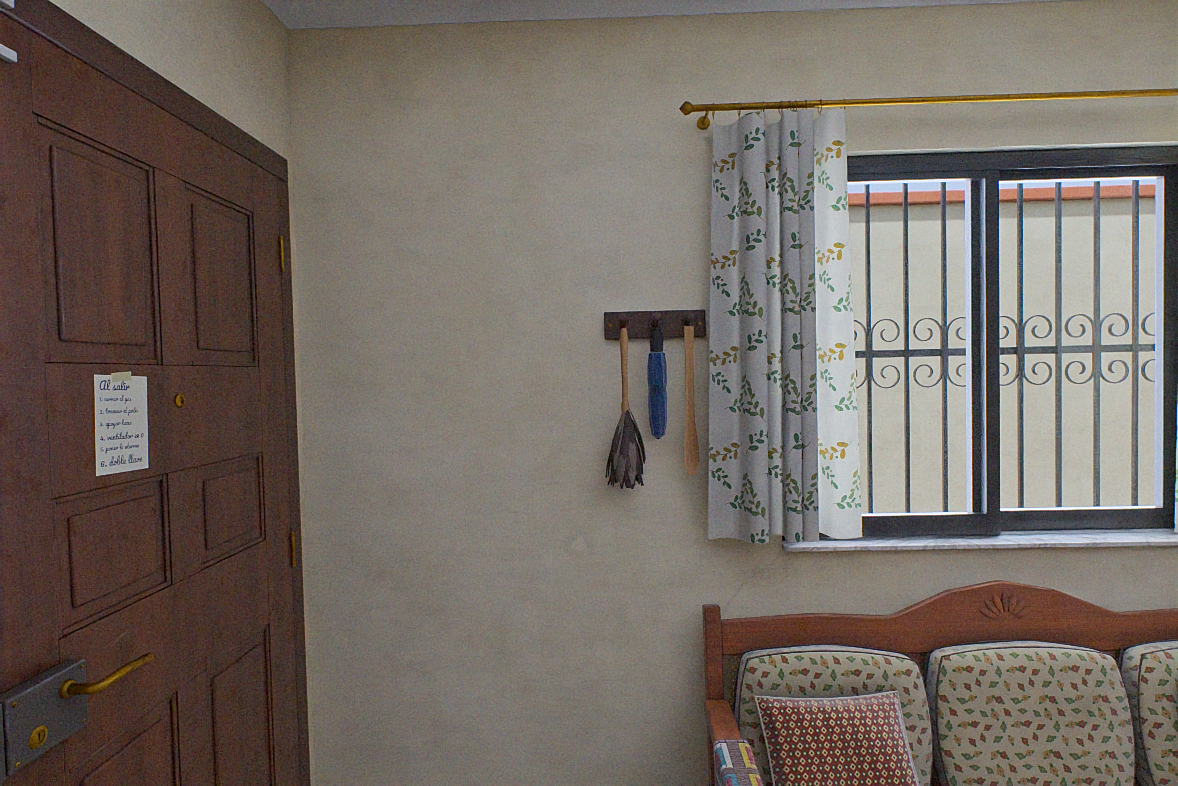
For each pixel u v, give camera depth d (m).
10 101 0.918
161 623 1.201
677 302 1.757
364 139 1.763
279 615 1.627
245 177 1.517
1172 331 1.801
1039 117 1.719
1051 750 1.554
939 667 1.603
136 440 1.147
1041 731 1.561
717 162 1.701
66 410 1.001
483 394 1.777
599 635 1.790
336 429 1.790
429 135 1.759
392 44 1.753
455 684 1.804
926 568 1.763
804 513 1.655
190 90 1.338
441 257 1.768
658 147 1.745
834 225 1.634
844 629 1.690
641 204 1.751
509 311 1.768
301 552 1.757
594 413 1.772
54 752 0.966
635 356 1.764
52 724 0.930
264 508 1.570
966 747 1.558
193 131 1.328
